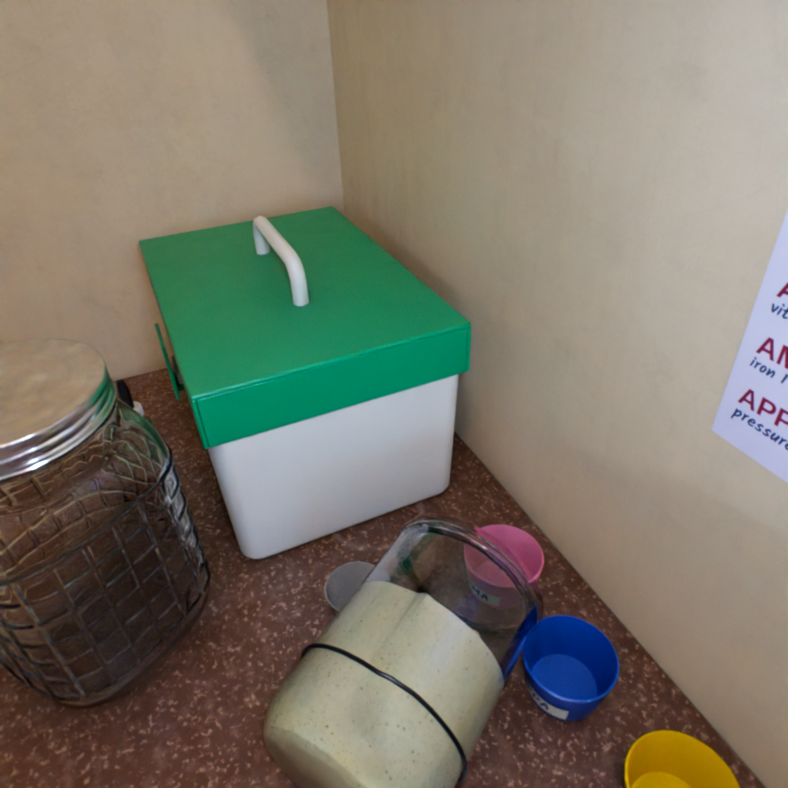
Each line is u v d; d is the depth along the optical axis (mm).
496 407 510
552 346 413
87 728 372
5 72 525
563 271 380
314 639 416
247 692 387
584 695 377
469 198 458
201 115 607
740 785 337
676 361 316
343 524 487
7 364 329
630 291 332
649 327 327
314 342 411
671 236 297
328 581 454
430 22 441
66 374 319
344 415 424
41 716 378
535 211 389
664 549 365
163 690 390
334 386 404
